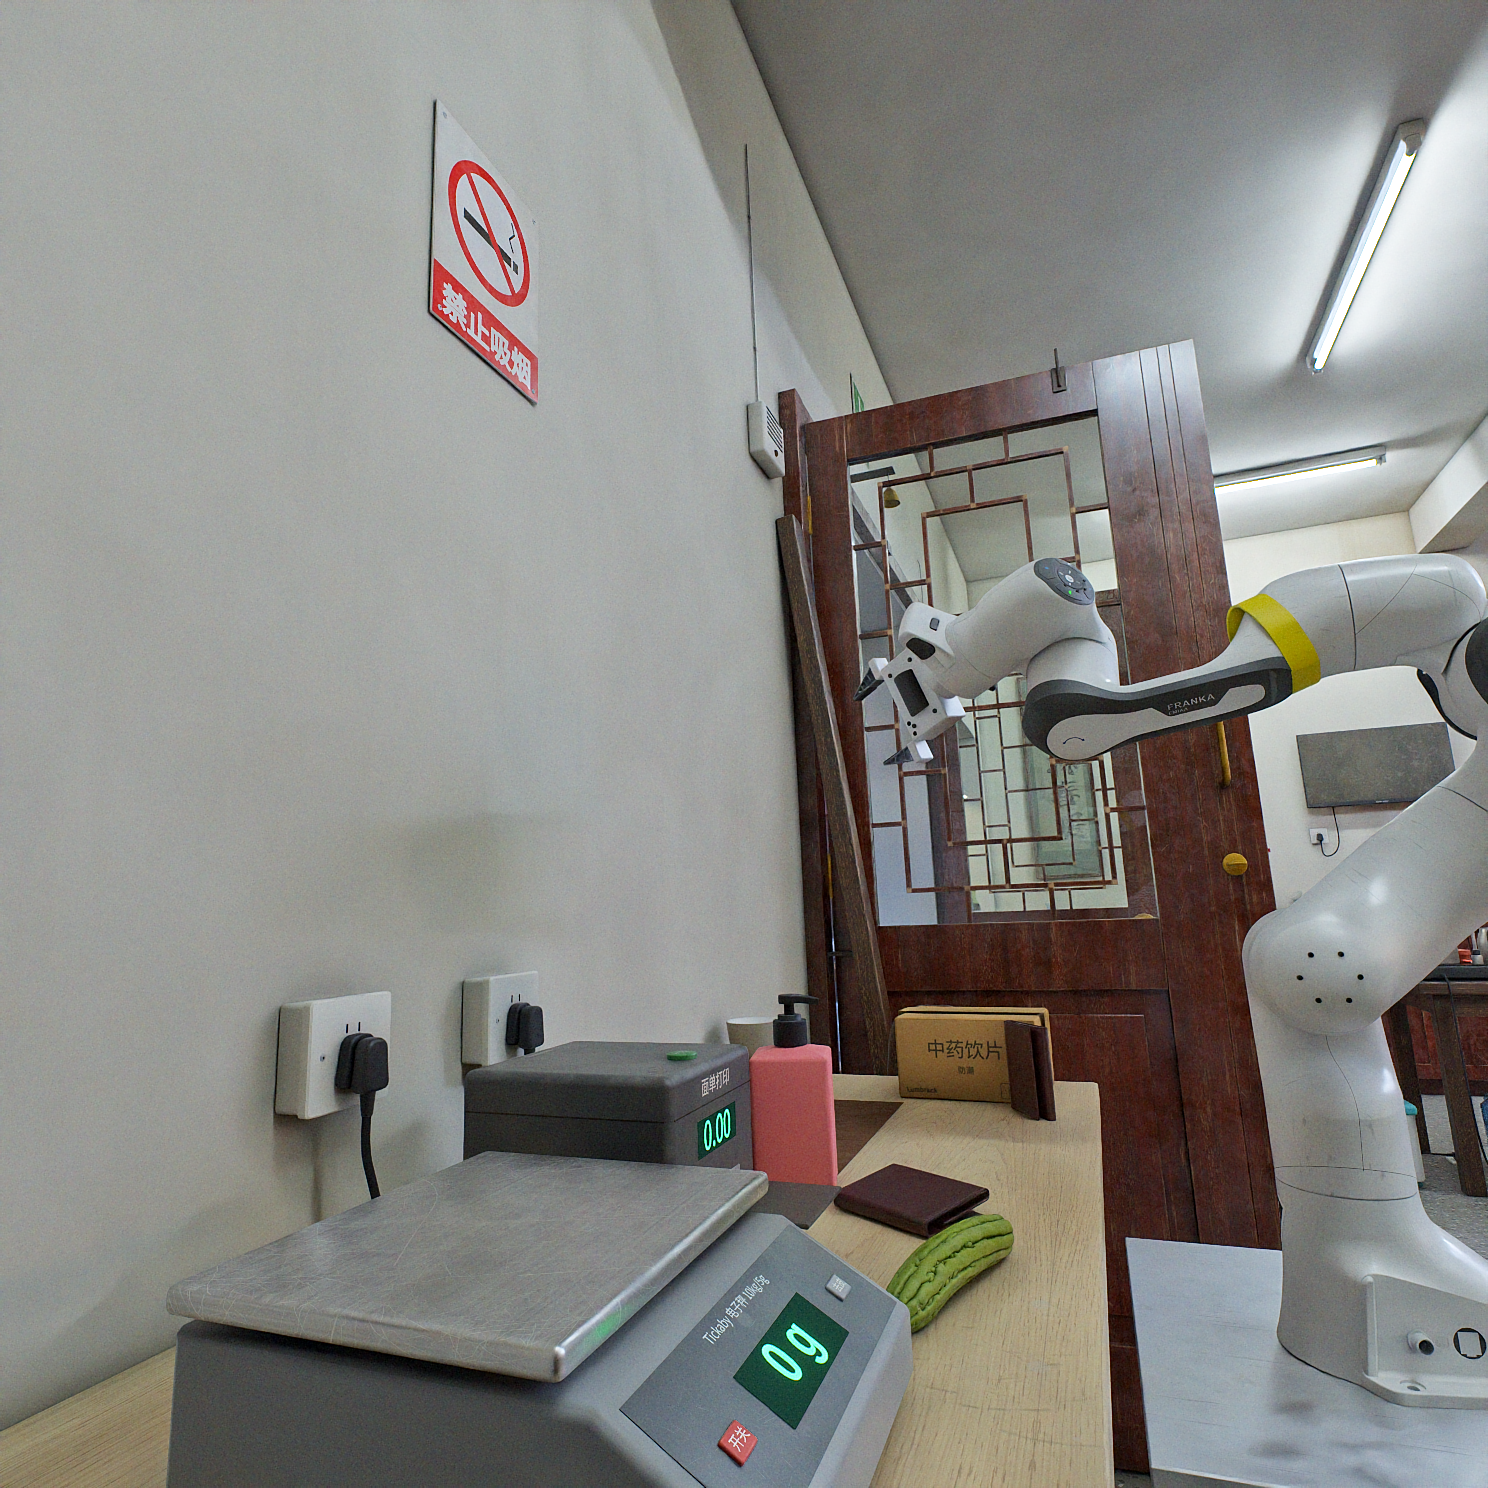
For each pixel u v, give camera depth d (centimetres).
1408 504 522.8
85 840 57.4
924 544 210.0
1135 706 89.4
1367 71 243.1
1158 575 190.2
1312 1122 79.3
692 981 140.3
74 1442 48.2
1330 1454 64.8
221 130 72.9
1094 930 183.2
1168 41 232.3
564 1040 105.6
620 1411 34.0
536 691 107.6
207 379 69.3
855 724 207.2
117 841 59.3
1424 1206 297.8
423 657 89.3
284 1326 38.3
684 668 149.9
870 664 113.9
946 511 209.5
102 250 62.5
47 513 57.2
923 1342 55.5
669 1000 132.2
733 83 212.8
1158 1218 171.7
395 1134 79.4
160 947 61.2
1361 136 264.2
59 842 55.9
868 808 203.0
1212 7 223.8
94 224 62.1
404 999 82.1
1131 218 292.8
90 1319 54.8
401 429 89.7
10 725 54.0
